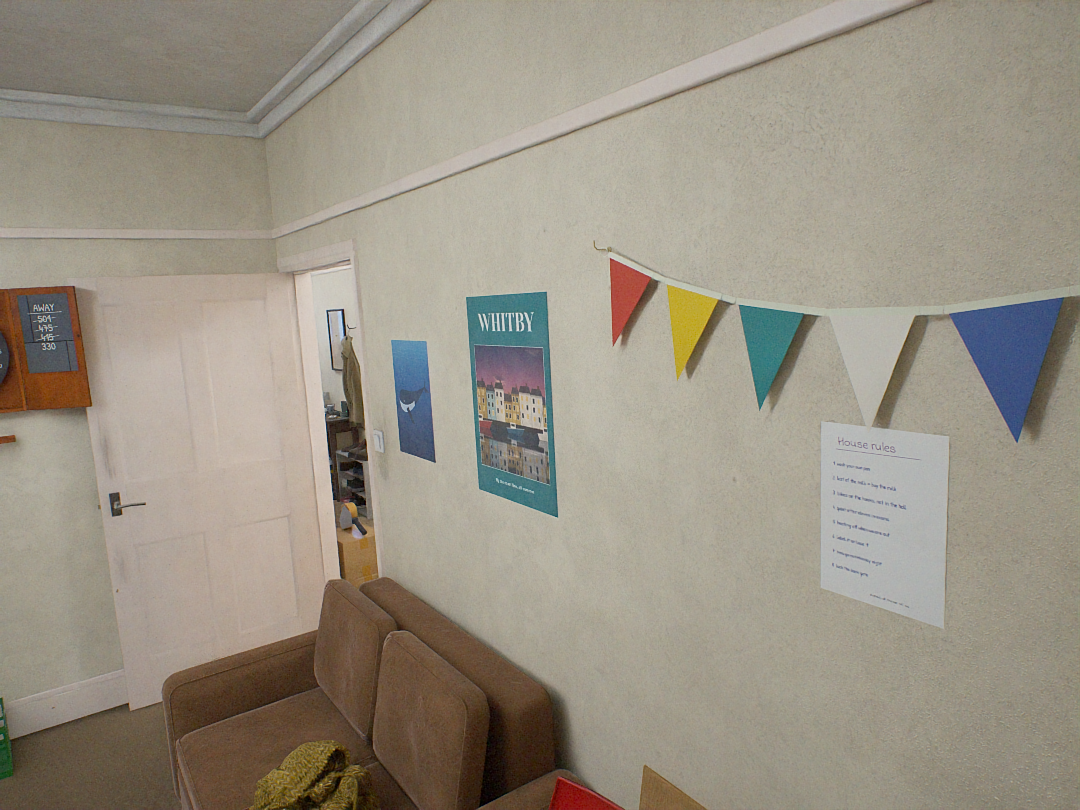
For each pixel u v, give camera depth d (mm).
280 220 3629
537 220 1836
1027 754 1032
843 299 1173
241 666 2651
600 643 1844
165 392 3408
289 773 1933
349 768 1960
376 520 3007
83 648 3427
